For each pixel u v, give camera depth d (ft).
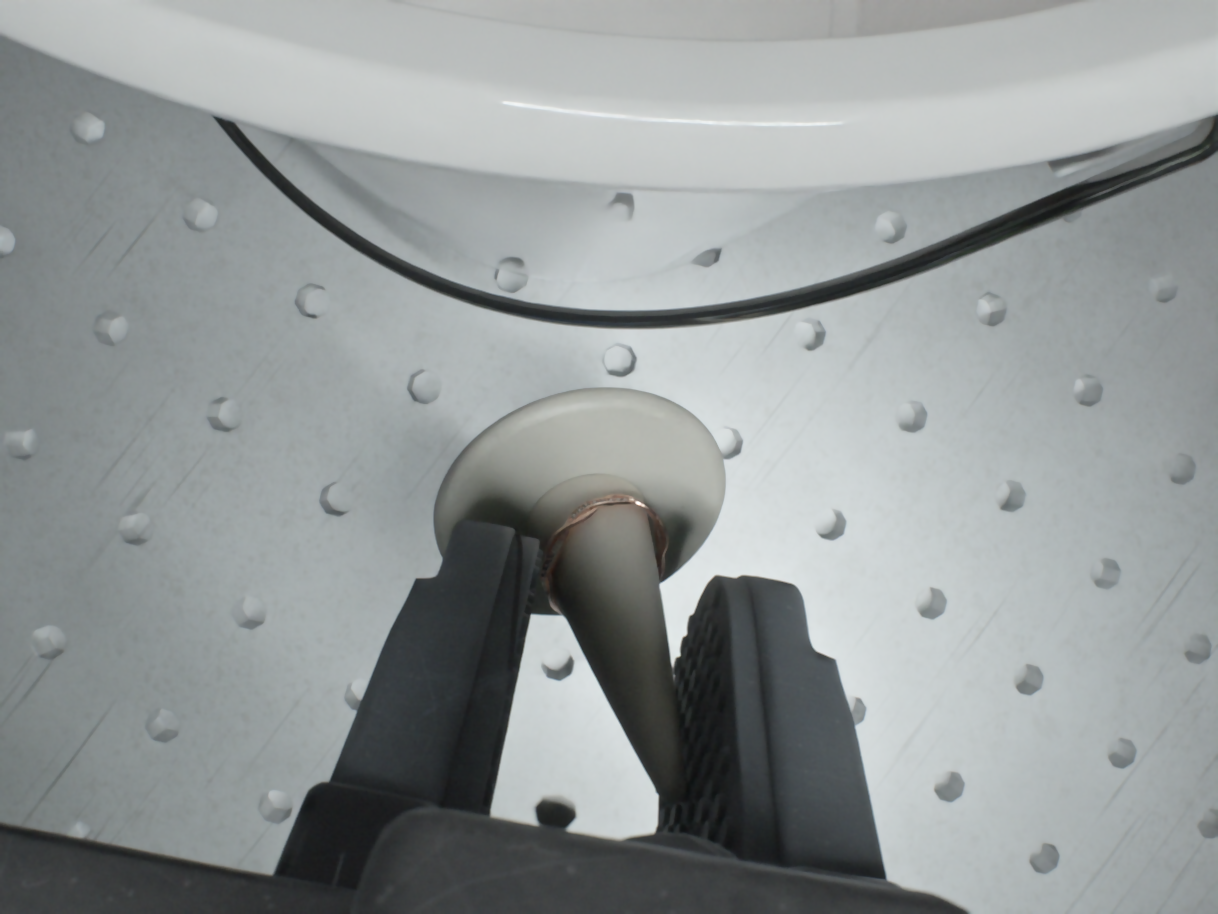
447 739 0.264
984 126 0.242
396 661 0.286
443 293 0.519
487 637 0.306
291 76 0.226
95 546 1.055
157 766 1.065
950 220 1.132
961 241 0.337
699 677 0.370
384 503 1.082
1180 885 1.172
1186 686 1.167
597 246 0.714
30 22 0.226
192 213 1.082
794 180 0.246
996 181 1.136
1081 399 1.190
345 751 0.256
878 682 1.134
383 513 1.082
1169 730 1.166
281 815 1.099
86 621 1.056
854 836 0.264
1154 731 1.165
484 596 0.320
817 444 1.123
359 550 1.080
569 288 1.095
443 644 0.296
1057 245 1.143
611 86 0.233
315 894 0.197
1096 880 1.162
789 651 0.327
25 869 0.188
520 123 0.231
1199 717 1.170
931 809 1.142
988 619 1.144
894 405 1.130
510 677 0.300
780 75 0.241
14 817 1.052
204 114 1.058
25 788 1.053
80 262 1.049
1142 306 1.154
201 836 1.070
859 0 1.108
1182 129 0.290
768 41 0.249
